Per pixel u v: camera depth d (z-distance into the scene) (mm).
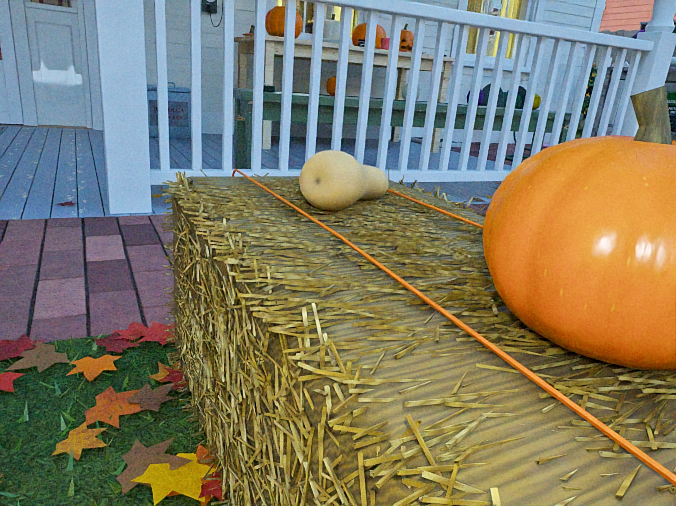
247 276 471
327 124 4725
